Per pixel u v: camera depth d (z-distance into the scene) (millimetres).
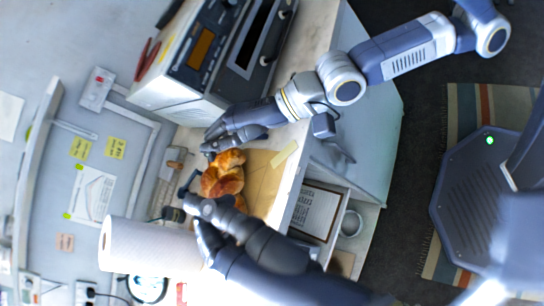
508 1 599
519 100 603
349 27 568
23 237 457
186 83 407
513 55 628
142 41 759
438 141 891
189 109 545
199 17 399
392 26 1209
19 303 360
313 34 515
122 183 789
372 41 298
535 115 232
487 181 529
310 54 501
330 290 110
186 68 402
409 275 815
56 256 613
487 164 539
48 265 587
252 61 480
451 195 612
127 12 690
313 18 534
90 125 684
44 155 577
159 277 615
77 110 643
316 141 506
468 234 533
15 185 503
